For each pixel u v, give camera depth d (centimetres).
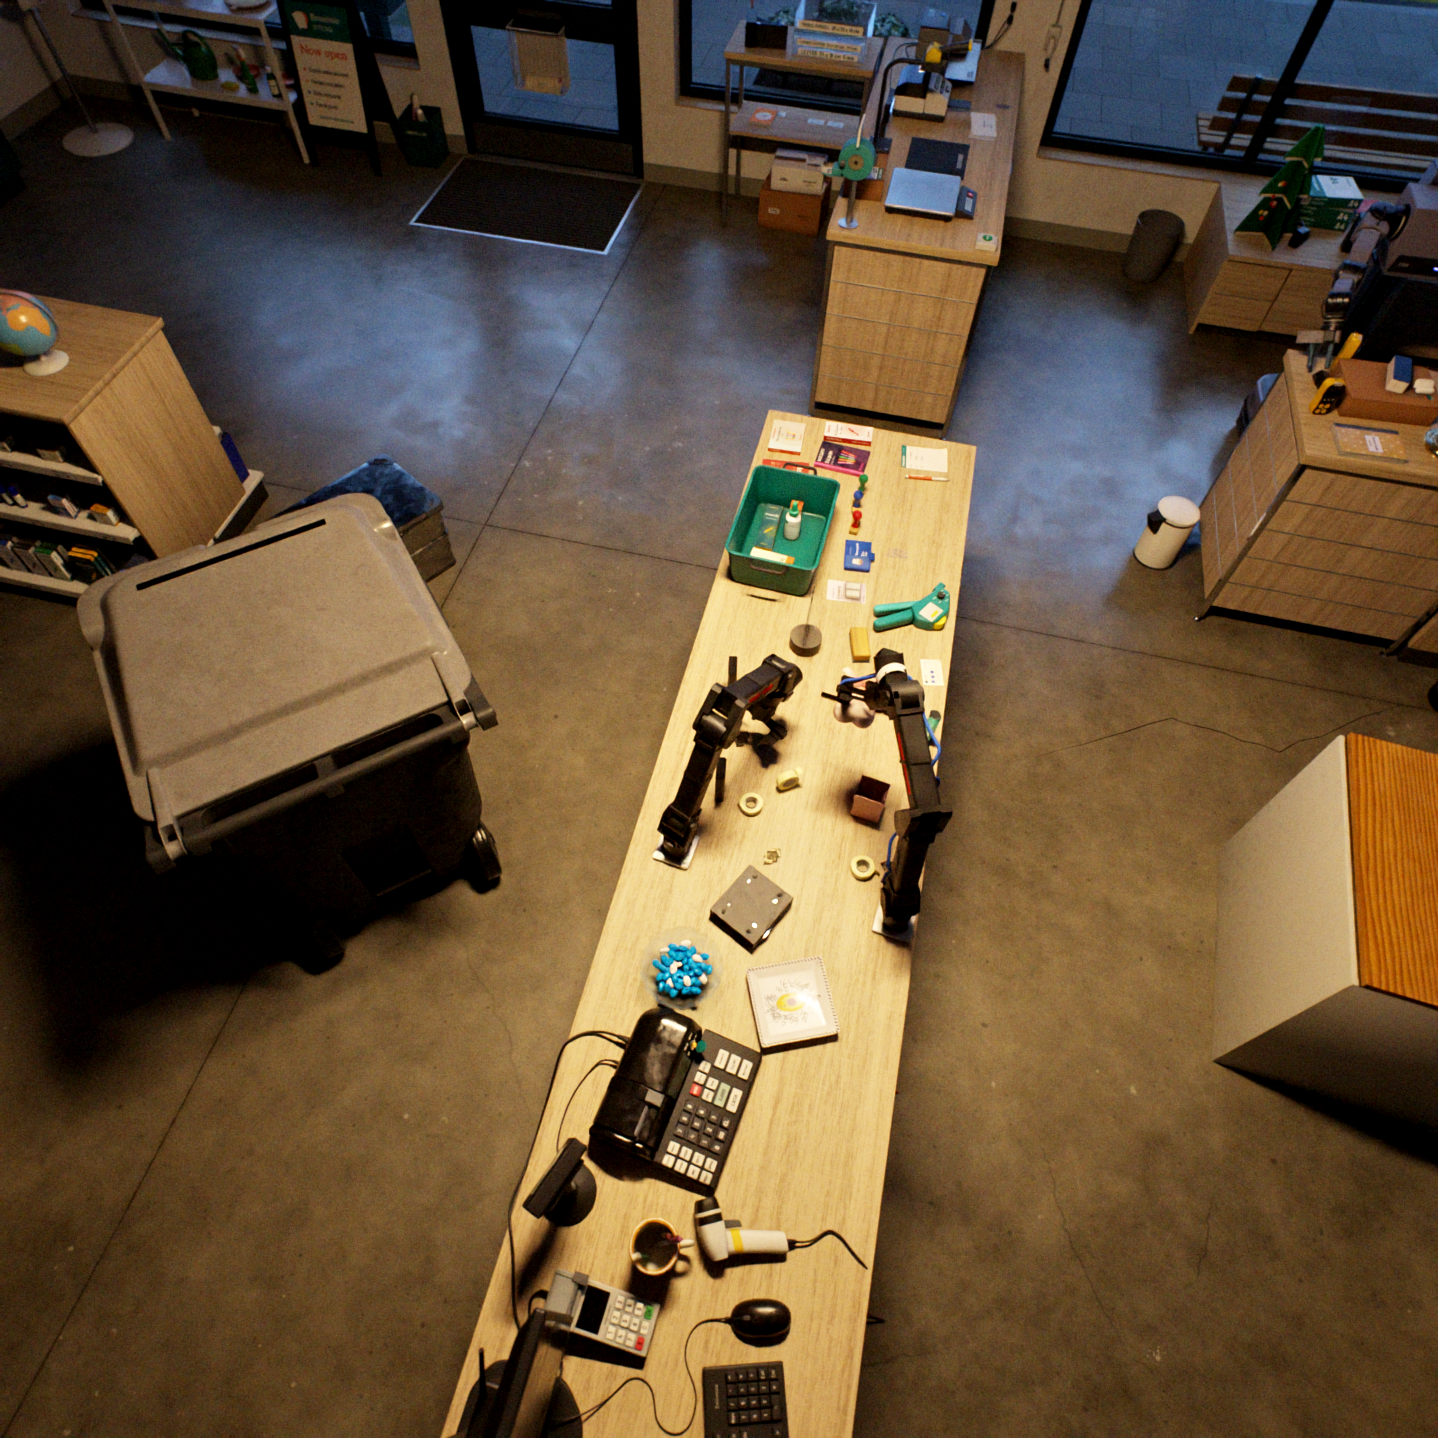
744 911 214.0
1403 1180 276.7
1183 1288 259.9
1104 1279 260.6
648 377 473.5
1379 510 331.5
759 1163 188.3
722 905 214.6
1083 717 365.2
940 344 411.1
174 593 239.1
